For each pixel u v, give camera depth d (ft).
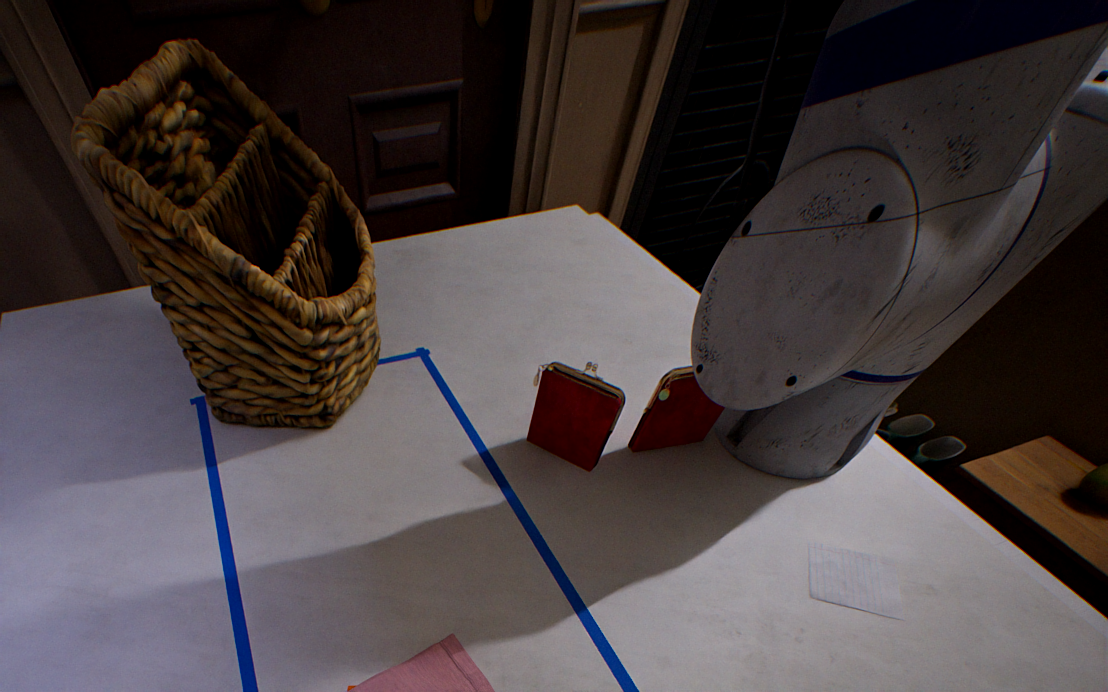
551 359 2.053
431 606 1.444
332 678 1.334
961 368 3.713
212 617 1.442
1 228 2.327
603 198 3.199
